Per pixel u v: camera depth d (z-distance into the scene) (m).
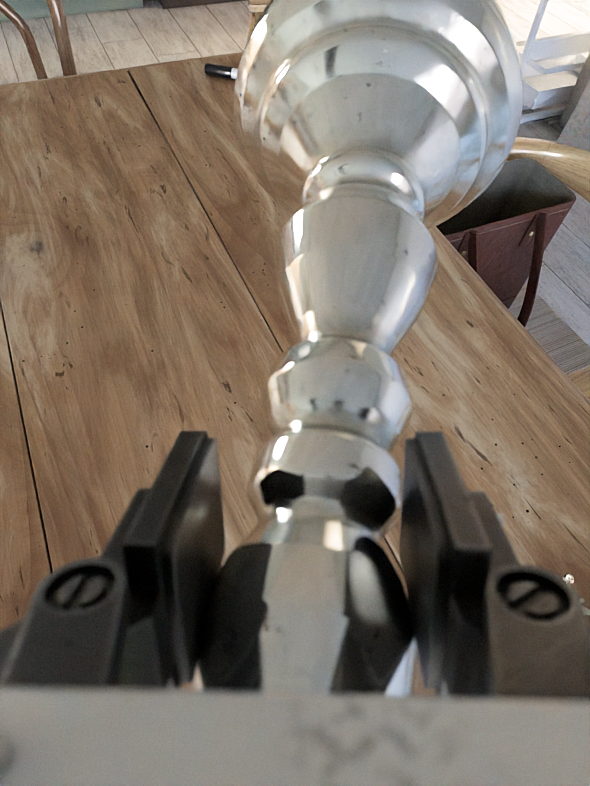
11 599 0.451
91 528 0.489
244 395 0.583
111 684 0.067
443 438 0.112
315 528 0.112
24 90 0.929
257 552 0.110
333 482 0.117
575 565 0.493
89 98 0.924
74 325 0.627
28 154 0.819
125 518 0.103
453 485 0.097
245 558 0.110
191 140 0.863
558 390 0.609
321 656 0.094
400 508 0.127
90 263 0.688
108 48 2.709
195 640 0.100
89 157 0.822
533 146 1.014
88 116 0.890
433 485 0.098
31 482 0.512
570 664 0.066
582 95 2.149
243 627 0.098
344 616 0.097
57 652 0.069
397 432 0.137
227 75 0.978
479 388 0.604
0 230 0.716
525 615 0.075
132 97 0.933
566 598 0.077
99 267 0.685
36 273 0.673
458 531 0.085
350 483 0.118
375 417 0.131
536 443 0.566
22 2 2.743
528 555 0.496
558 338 1.104
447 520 0.088
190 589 0.096
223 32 2.884
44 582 0.080
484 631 0.075
